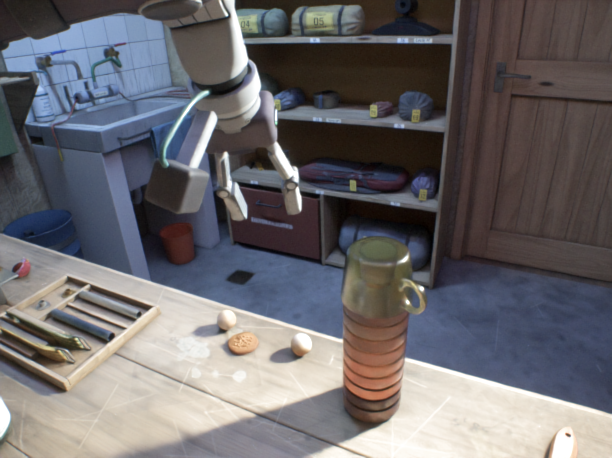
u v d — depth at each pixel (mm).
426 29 1758
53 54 1951
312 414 469
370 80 2196
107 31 2264
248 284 2274
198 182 226
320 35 1953
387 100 2203
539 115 1988
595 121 1891
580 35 1778
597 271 2150
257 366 537
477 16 1860
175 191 218
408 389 494
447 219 2278
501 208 2263
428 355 1757
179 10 172
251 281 2298
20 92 1787
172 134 217
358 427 451
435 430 442
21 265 733
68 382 503
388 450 424
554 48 1843
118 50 2352
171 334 596
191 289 2248
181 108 2147
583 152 1969
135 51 2461
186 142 240
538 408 459
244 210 373
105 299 644
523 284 2171
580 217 2098
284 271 2376
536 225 2216
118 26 2321
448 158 1908
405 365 528
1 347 554
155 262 2507
